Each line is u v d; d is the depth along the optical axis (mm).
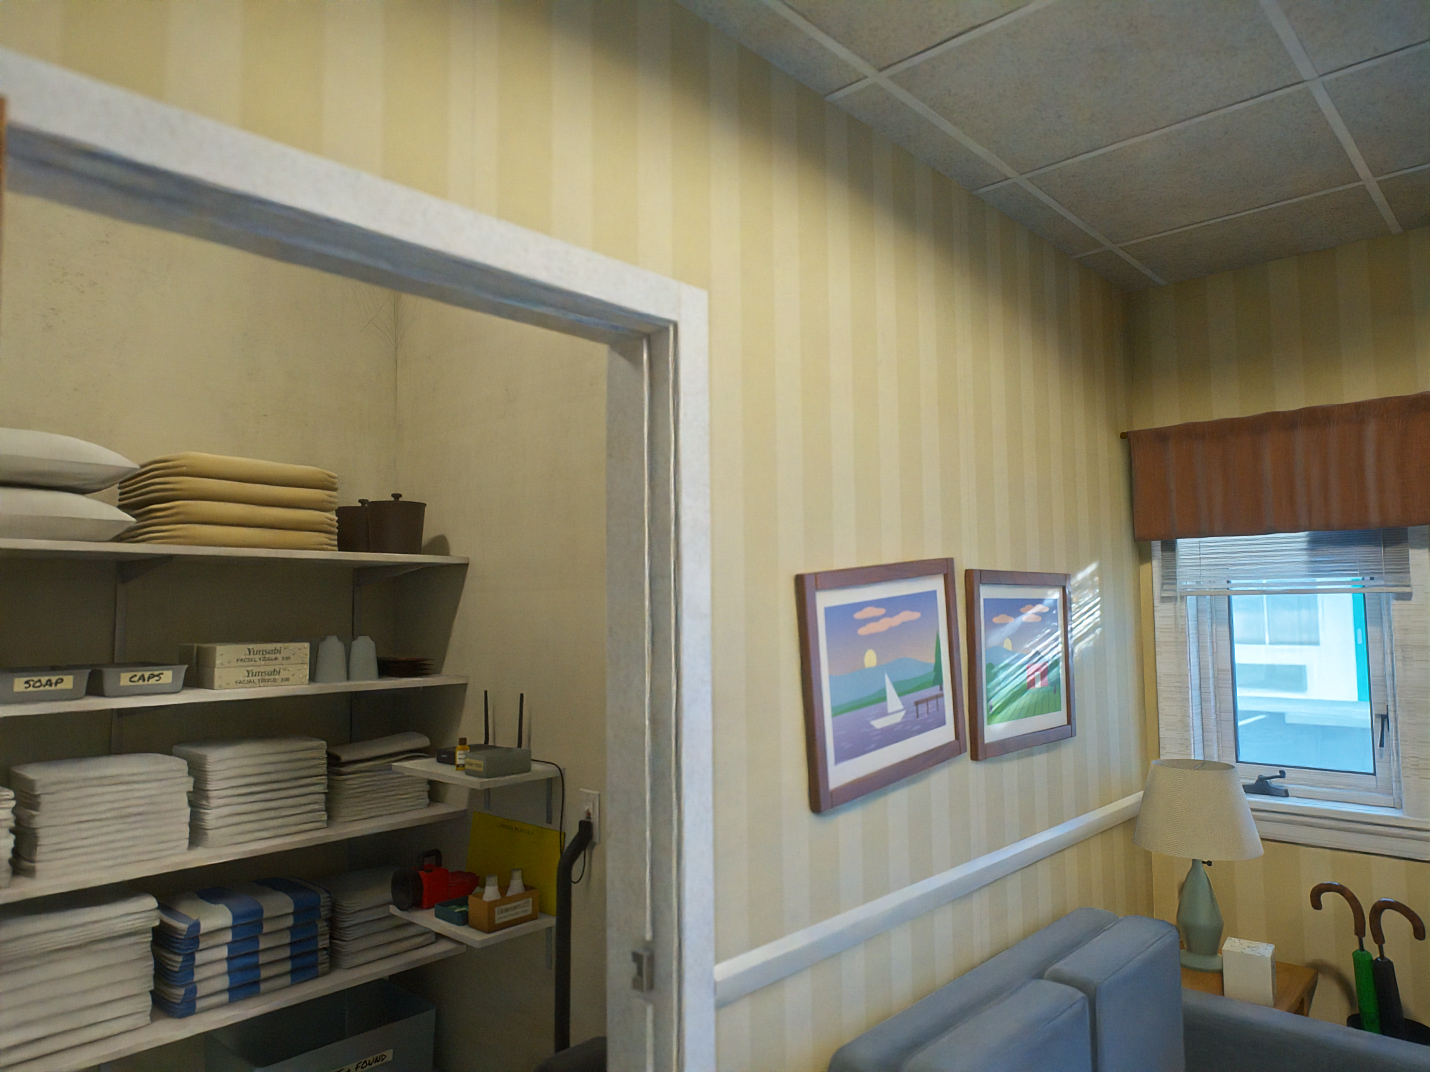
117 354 2365
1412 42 1765
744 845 1630
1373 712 2769
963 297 2321
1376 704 2765
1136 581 3072
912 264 2152
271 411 2634
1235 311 2942
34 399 2234
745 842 1632
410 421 2851
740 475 1677
